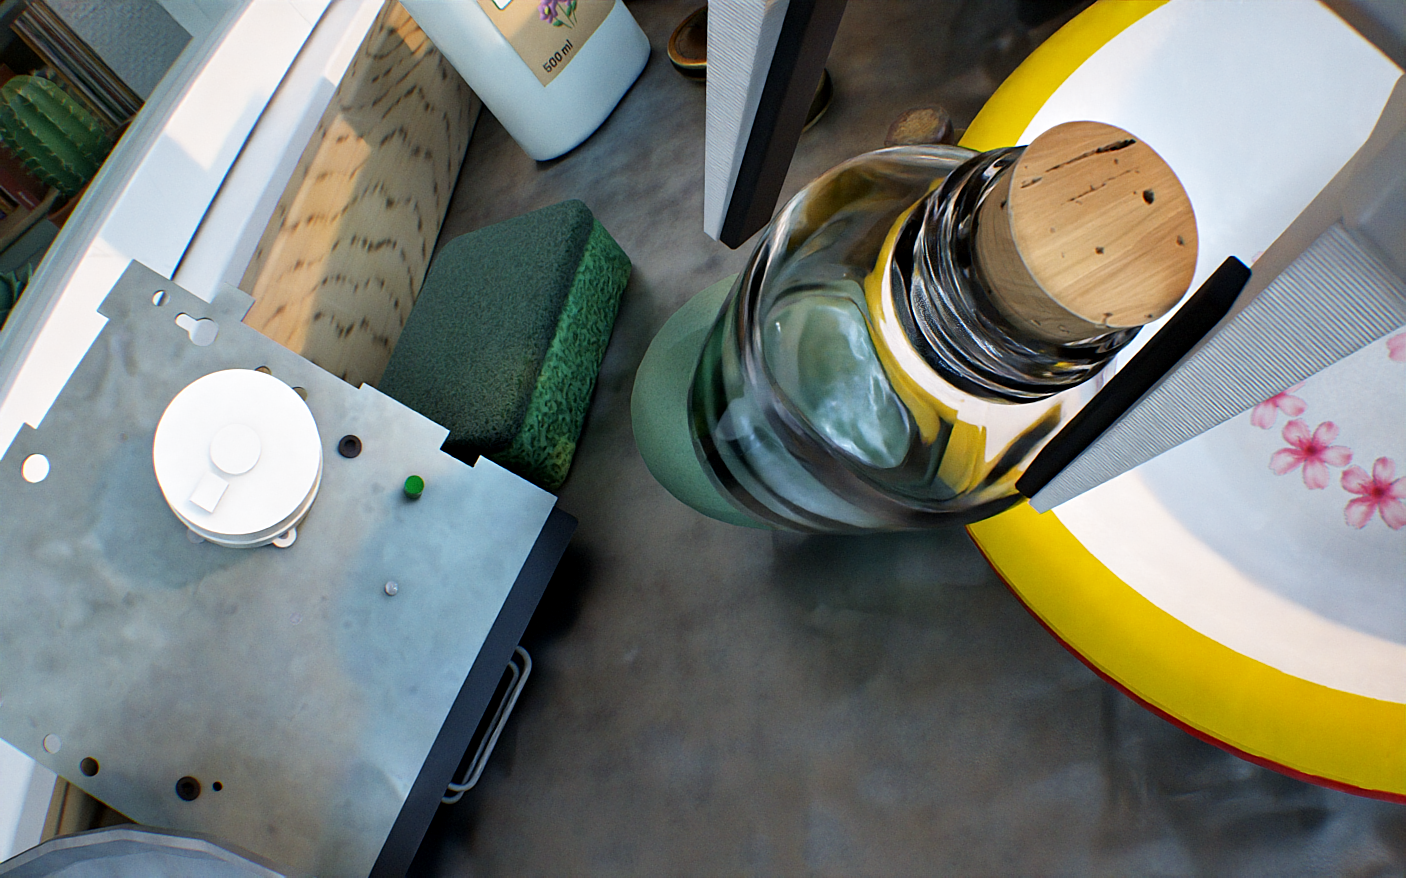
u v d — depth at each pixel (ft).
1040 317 0.234
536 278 1.027
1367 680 0.421
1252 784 0.544
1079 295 0.220
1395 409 0.603
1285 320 0.184
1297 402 0.645
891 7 1.211
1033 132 0.737
